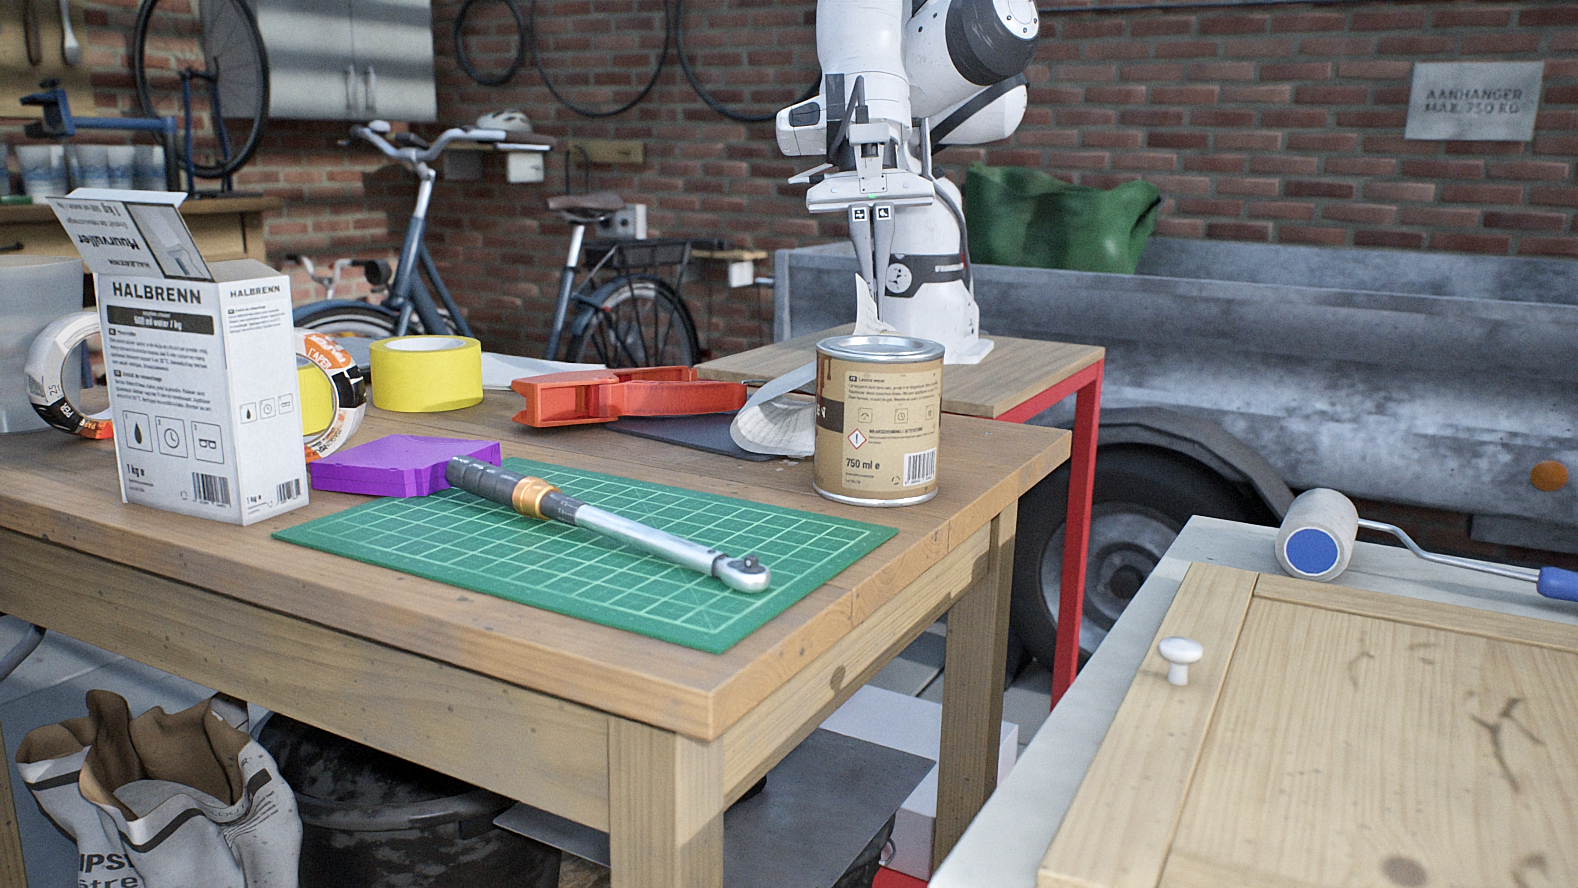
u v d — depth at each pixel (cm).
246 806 101.8
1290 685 71.5
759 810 115.1
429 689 74.6
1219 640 77.0
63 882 176.7
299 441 85.2
